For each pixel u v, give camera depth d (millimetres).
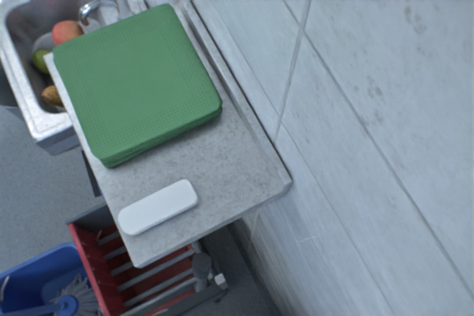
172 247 499
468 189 202
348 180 339
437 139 207
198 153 531
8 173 1821
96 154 500
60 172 1823
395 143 245
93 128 509
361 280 429
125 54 537
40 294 1548
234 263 1717
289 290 997
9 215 1770
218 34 514
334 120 311
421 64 192
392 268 337
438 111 196
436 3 167
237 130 540
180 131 533
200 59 543
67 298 1399
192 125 535
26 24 1138
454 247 237
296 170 467
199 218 508
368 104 254
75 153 1847
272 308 1656
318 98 320
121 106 517
